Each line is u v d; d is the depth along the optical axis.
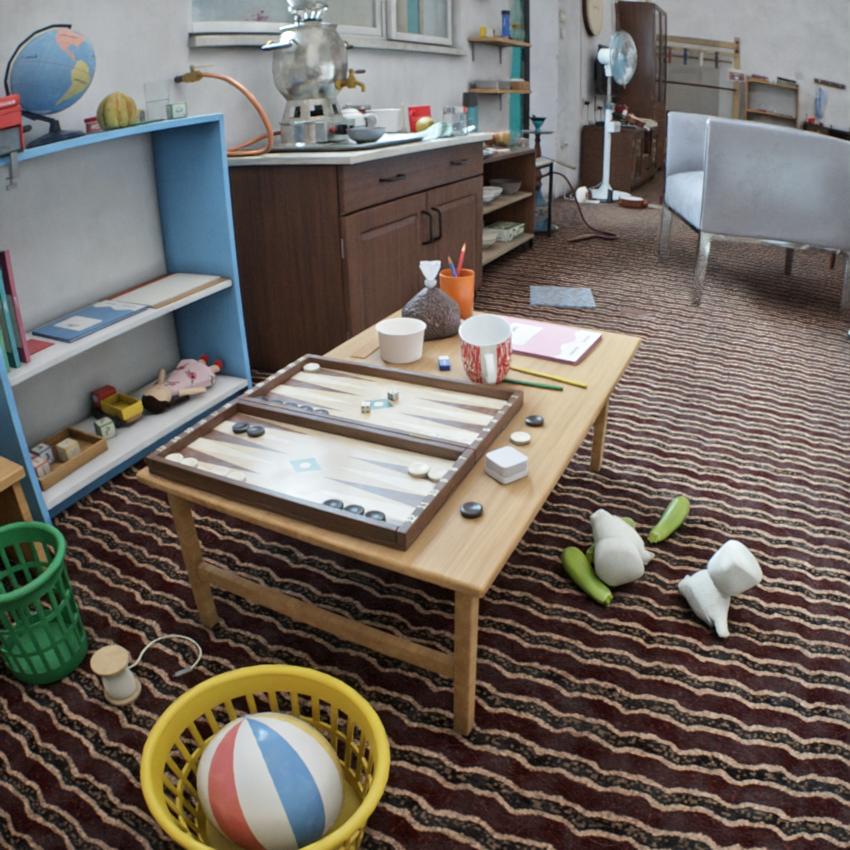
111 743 0.837
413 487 0.850
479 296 2.578
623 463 1.486
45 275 1.404
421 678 0.966
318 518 0.788
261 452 0.933
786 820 0.699
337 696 0.771
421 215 1.982
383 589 1.141
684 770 0.796
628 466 1.474
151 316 1.449
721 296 2.616
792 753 0.793
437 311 1.293
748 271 3.000
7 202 1.252
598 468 1.452
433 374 1.177
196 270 1.703
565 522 1.299
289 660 0.997
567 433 0.984
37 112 1.136
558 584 1.142
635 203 4.386
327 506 0.785
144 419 1.594
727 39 6.367
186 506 0.951
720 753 0.813
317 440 0.960
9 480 1.018
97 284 1.553
